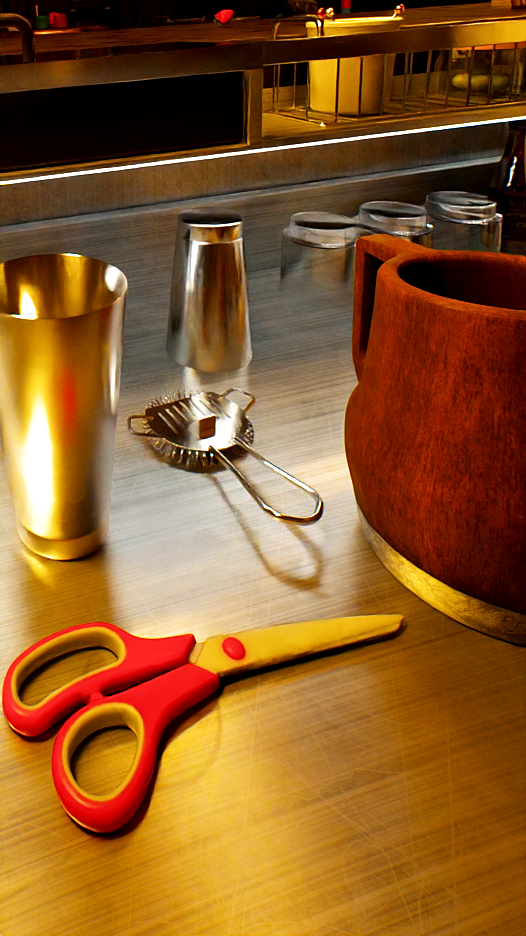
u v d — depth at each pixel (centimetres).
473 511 30.5
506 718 29.2
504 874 24.5
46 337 33.3
